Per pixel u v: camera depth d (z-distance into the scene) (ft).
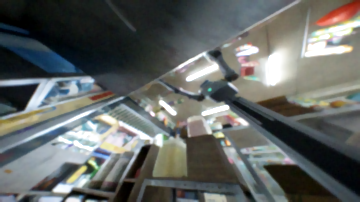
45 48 1.448
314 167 0.712
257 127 1.251
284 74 7.073
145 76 1.360
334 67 6.432
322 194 1.022
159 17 0.887
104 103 1.313
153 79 1.385
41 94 1.313
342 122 1.320
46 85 1.165
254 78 5.769
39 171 4.628
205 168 1.557
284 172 1.302
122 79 1.435
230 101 2.104
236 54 6.404
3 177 3.898
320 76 6.940
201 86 3.299
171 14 0.865
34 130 0.700
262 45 5.912
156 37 1.005
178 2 0.807
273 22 5.129
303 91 7.941
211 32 0.932
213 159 1.629
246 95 8.765
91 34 1.040
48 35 1.086
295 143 0.877
